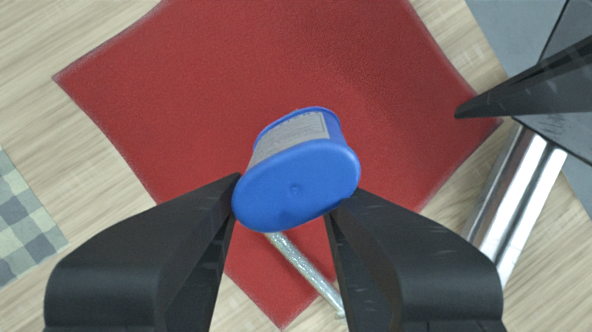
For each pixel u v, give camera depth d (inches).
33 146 13.28
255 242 14.37
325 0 14.56
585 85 4.12
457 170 15.62
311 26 14.51
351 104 14.81
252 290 14.41
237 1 14.07
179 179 13.93
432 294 2.82
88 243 3.11
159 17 13.69
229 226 5.09
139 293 2.71
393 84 15.03
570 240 16.48
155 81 13.73
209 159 14.08
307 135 4.88
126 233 3.34
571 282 16.55
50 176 13.38
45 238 13.38
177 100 13.87
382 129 15.02
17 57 13.12
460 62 15.51
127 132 13.64
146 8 13.70
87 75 13.39
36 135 13.28
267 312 14.52
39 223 13.34
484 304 2.85
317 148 4.27
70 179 13.48
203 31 13.92
